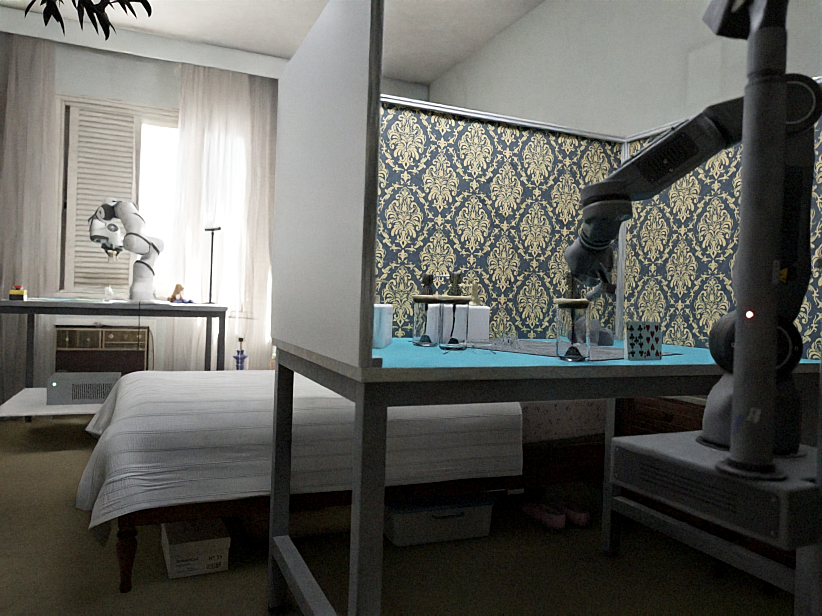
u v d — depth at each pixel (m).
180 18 4.298
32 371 4.152
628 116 3.160
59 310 3.325
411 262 1.977
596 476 2.535
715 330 1.081
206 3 4.061
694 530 1.933
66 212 4.600
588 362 1.327
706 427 1.054
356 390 1.126
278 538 1.752
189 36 4.594
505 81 4.264
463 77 4.838
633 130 3.124
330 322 1.236
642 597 1.952
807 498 0.812
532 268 2.158
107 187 4.676
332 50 1.282
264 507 2.010
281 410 1.766
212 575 1.999
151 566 2.049
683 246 2.051
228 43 4.697
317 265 1.340
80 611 1.747
